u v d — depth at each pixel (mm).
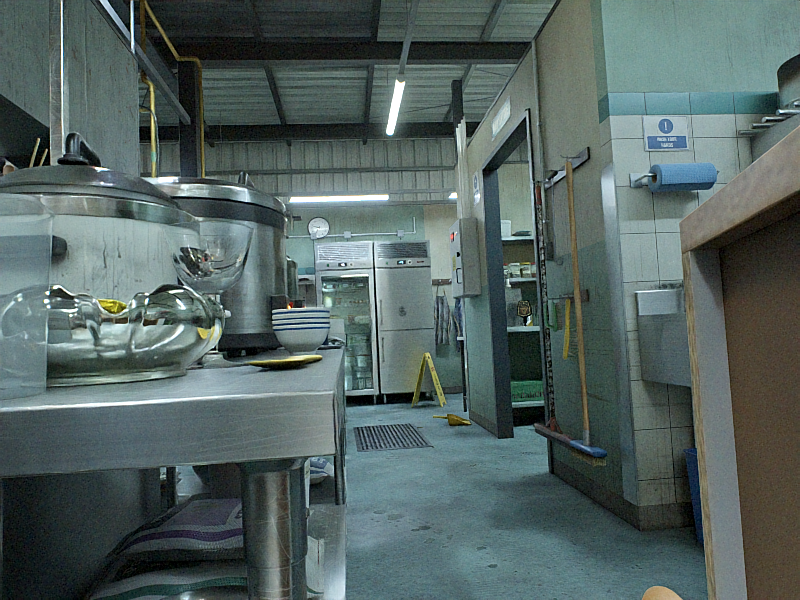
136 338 488
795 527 186
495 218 4450
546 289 3010
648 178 2319
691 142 2388
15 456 320
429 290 7009
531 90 3295
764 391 206
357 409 6544
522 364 5419
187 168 4830
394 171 7865
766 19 2459
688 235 252
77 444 324
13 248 672
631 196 2347
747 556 237
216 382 454
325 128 7009
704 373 248
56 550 1377
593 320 2606
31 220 708
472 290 4707
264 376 499
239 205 1221
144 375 520
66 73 1067
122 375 507
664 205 2358
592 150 2538
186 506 1420
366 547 2238
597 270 2542
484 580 1888
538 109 3157
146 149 7587
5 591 1168
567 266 2882
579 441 2647
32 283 703
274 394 337
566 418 2984
